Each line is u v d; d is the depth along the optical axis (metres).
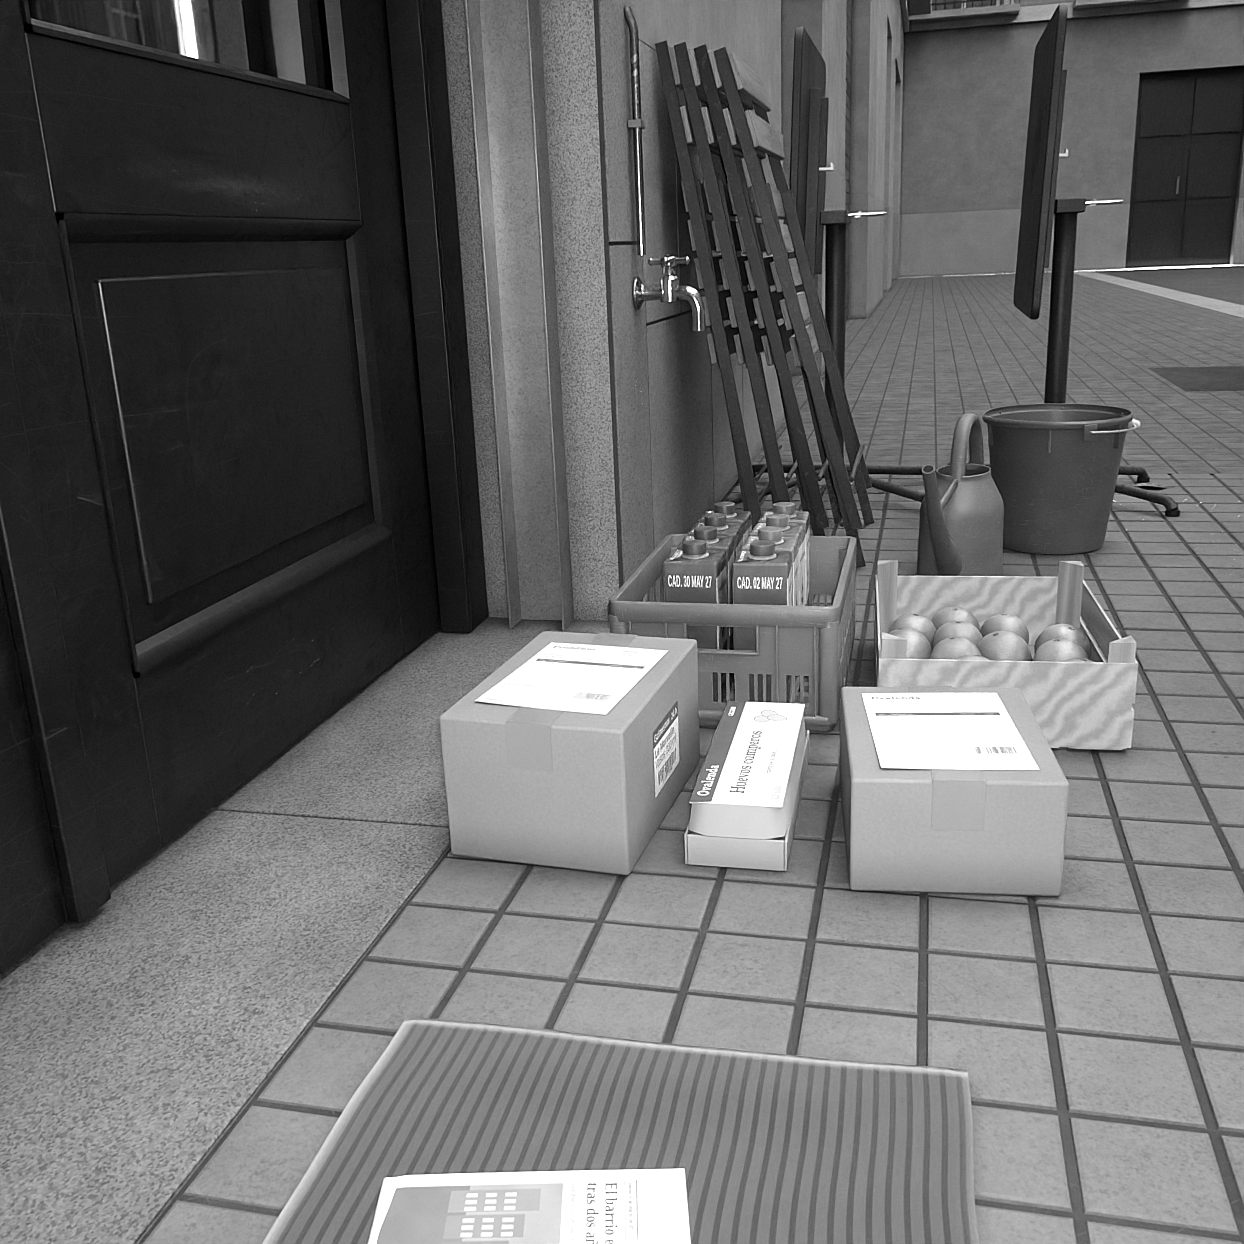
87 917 1.213
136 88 1.250
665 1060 0.946
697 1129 0.876
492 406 2.044
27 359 1.110
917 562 2.247
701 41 2.621
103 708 1.228
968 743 1.229
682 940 1.126
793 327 2.256
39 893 1.146
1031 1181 0.822
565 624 2.068
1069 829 1.302
